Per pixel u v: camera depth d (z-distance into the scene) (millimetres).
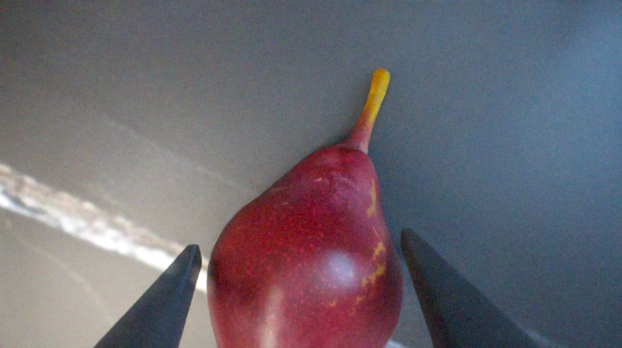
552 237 211
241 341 146
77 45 202
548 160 211
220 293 152
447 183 209
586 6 210
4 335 203
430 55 208
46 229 203
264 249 146
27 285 203
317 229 149
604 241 212
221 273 153
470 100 209
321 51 206
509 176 210
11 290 203
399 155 208
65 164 203
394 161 208
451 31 208
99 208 204
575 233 212
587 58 211
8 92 201
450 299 127
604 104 211
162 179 204
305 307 141
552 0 210
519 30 209
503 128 210
